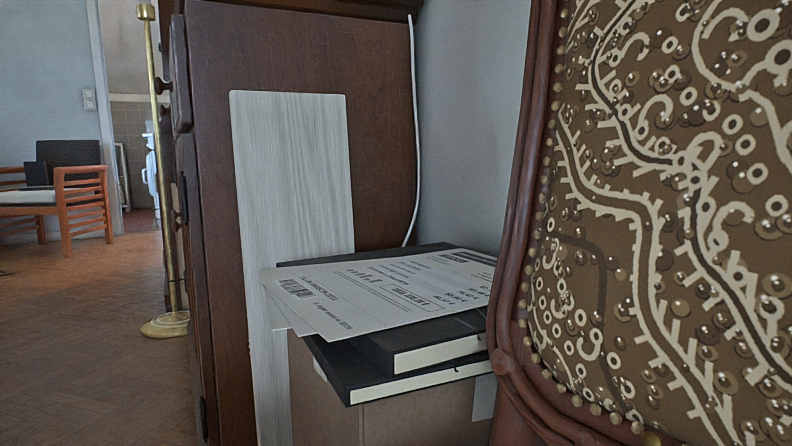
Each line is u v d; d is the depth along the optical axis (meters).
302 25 0.730
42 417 1.218
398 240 0.861
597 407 0.275
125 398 1.308
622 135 0.257
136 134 5.651
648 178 0.240
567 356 0.286
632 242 0.245
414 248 0.691
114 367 1.499
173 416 1.216
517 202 0.336
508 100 0.623
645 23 0.251
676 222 0.226
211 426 0.800
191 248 0.745
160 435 1.134
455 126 0.743
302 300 0.448
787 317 0.189
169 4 0.751
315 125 0.695
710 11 0.221
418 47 0.827
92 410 1.248
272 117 0.668
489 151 0.670
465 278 0.517
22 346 1.672
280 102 0.672
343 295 0.462
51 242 3.649
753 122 0.202
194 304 0.815
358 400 0.333
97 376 1.439
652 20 0.247
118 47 5.077
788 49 0.193
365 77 0.787
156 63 5.361
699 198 0.218
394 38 0.799
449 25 0.734
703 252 0.215
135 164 5.694
